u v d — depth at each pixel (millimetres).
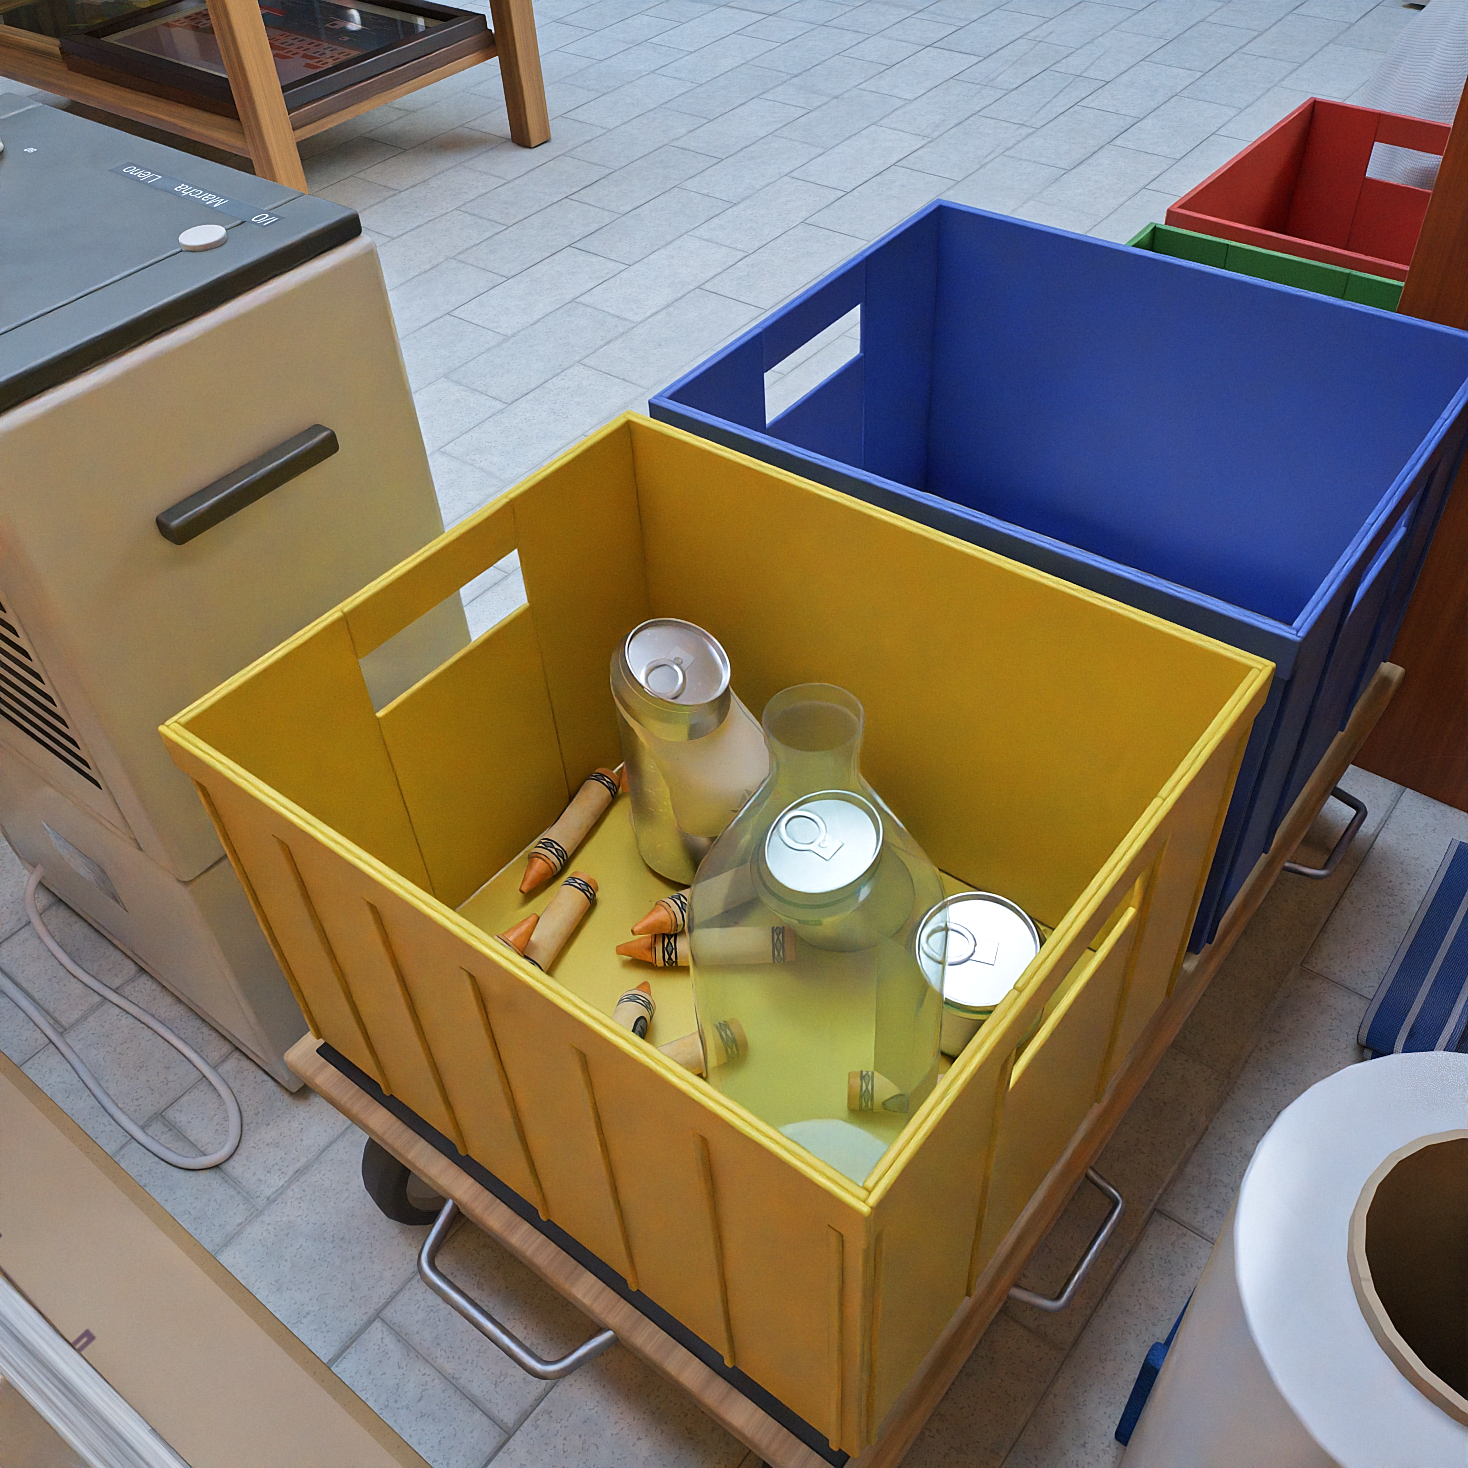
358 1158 798
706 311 1511
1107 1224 608
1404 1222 260
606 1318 585
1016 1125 507
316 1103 825
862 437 877
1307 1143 243
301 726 588
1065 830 653
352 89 1647
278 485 608
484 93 2031
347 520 667
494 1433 685
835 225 1650
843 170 1764
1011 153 1776
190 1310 682
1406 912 884
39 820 819
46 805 780
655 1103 438
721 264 1591
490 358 1462
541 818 762
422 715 647
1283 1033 825
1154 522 879
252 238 587
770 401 1370
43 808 791
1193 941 683
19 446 521
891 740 697
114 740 612
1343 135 1345
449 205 1750
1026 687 613
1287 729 622
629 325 1498
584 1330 720
